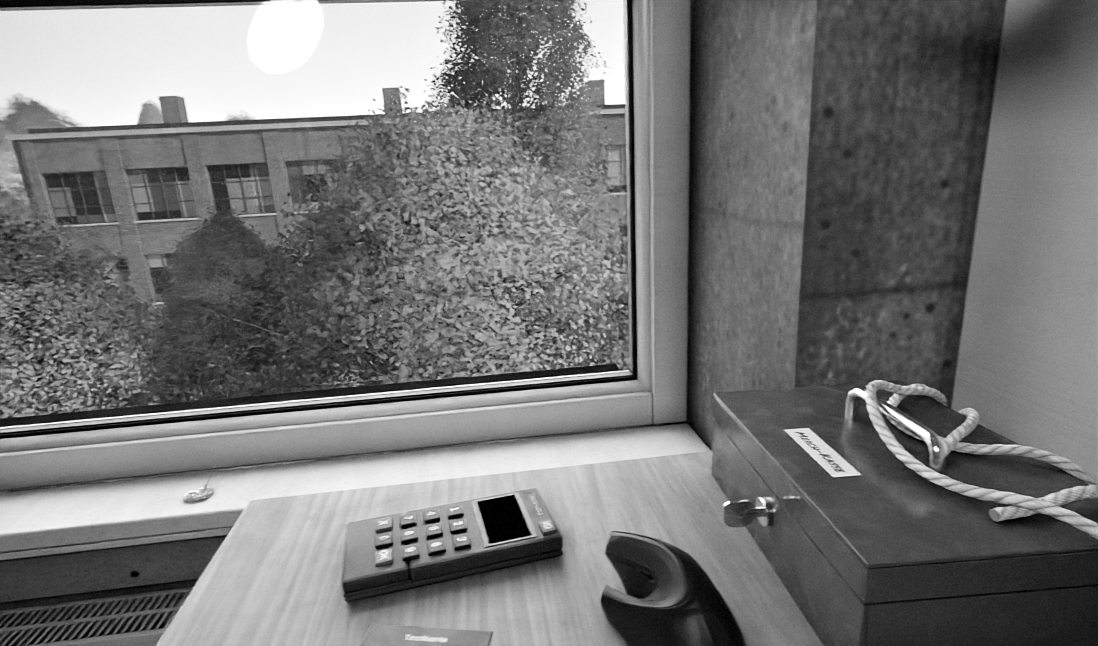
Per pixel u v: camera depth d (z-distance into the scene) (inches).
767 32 26.20
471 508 20.00
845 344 26.28
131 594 35.15
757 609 16.00
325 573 18.36
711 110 32.77
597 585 17.22
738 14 28.72
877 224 25.02
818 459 16.79
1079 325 21.54
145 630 32.24
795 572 16.00
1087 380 21.42
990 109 24.35
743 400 21.12
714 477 22.49
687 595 13.80
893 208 24.93
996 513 13.58
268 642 15.74
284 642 15.72
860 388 18.51
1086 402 21.52
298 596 17.41
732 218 31.28
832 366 26.48
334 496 22.73
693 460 24.01
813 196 24.36
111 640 31.79
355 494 22.79
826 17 22.62
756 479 18.32
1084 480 15.29
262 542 20.09
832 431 18.45
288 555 19.32
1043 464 15.96
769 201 27.27
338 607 16.88
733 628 13.75
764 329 28.80
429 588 17.46
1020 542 12.92
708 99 33.04
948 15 23.17
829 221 24.73
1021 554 12.62
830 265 25.23
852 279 25.53
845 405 20.27
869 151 24.17
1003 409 25.01
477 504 20.15
